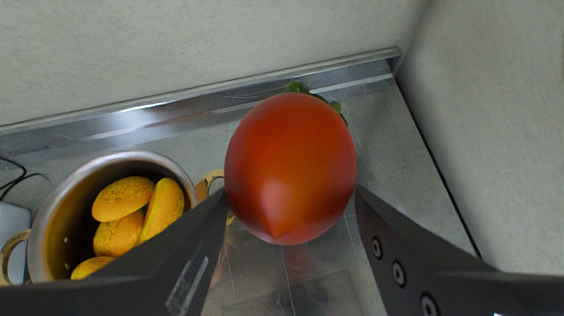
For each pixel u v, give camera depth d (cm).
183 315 8.6
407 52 49.4
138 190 36.3
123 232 36.0
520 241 34.3
